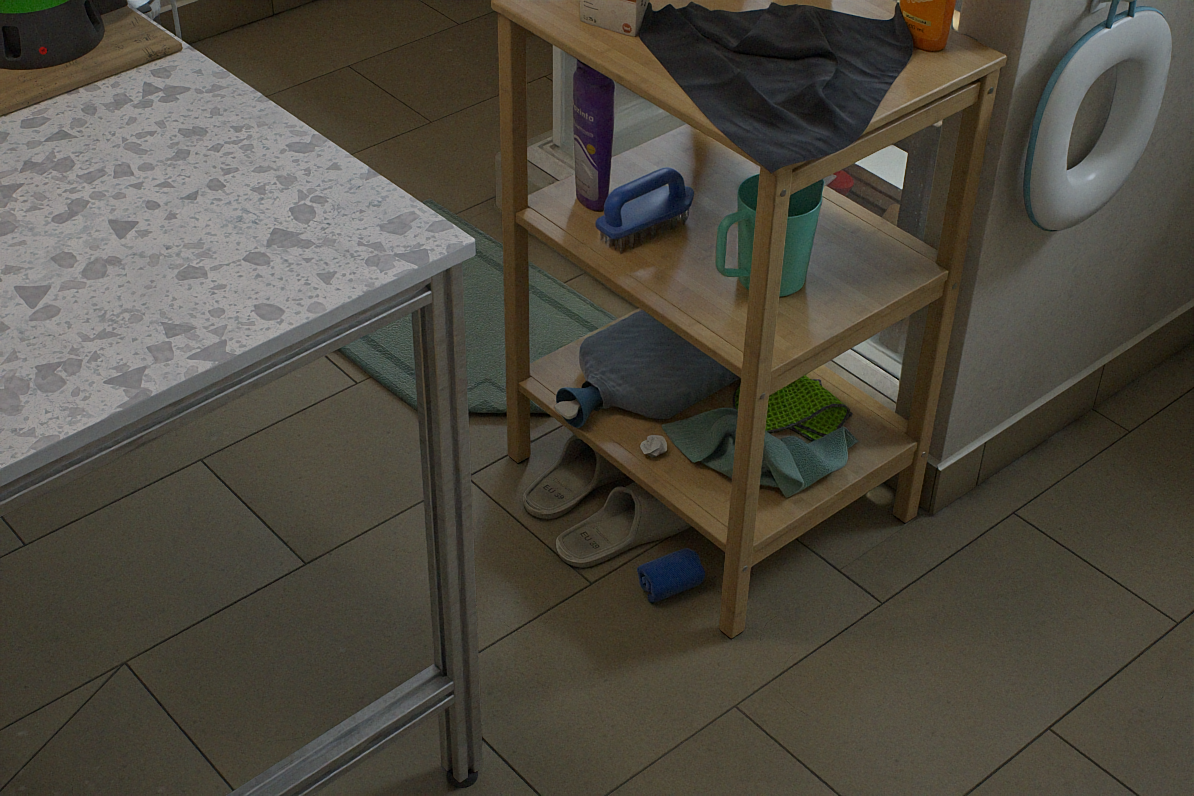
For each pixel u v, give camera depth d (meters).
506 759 2.294
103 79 1.956
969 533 2.638
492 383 2.872
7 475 1.461
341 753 2.023
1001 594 2.540
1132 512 2.679
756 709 2.366
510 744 2.314
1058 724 2.353
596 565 2.574
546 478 2.694
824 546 2.612
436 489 1.917
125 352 1.575
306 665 2.415
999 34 2.181
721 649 2.449
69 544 2.592
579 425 2.541
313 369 2.922
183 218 1.743
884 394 2.702
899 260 2.358
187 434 2.789
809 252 2.265
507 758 2.295
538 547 2.601
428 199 3.311
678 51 2.139
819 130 1.999
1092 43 2.183
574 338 2.987
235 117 1.896
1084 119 2.365
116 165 1.818
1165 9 2.360
